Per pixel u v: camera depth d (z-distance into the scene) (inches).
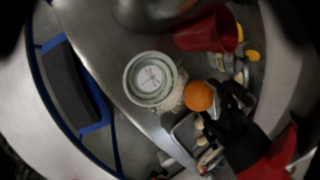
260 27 8.00
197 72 8.88
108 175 12.49
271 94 13.81
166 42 6.55
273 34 6.73
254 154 2.58
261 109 18.79
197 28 4.15
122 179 15.86
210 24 3.35
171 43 6.73
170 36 6.47
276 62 9.31
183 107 9.79
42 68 19.25
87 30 4.01
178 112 9.76
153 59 6.16
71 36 3.63
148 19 3.11
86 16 3.52
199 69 8.85
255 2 5.12
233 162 3.43
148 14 2.69
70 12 2.78
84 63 4.78
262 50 10.66
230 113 4.86
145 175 76.72
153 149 63.20
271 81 12.58
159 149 66.03
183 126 11.00
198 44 5.05
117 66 5.85
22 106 3.36
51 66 16.34
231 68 6.73
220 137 5.42
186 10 2.21
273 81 12.01
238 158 3.20
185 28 4.90
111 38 4.95
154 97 7.23
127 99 7.02
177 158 14.17
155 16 2.77
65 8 2.39
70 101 23.15
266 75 13.38
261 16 6.23
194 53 7.92
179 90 8.66
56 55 16.15
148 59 6.02
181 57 7.55
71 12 2.82
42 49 13.99
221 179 26.93
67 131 8.11
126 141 50.76
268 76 12.92
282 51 6.71
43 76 20.59
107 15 4.13
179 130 10.98
